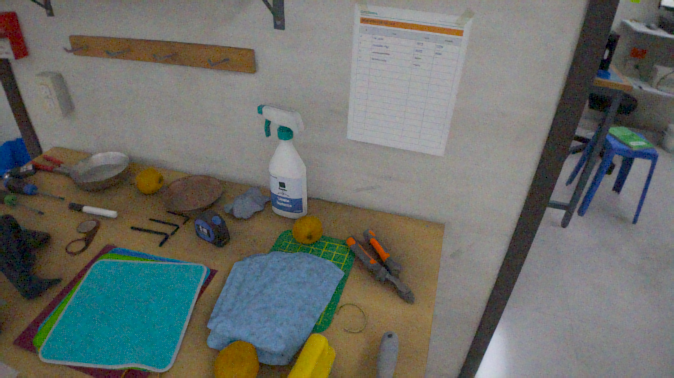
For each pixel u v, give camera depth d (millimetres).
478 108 779
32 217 888
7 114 2384
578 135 2922
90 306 686
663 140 3072
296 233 819
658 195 2514
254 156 999
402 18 724
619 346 1570
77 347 617
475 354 1173
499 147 812
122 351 619
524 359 1526
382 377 580
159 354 620
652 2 2650
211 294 736
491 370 1487
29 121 1159
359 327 690
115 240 841
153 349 626
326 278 747
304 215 926
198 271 770
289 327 643
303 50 811
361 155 912
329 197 1007
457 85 765
